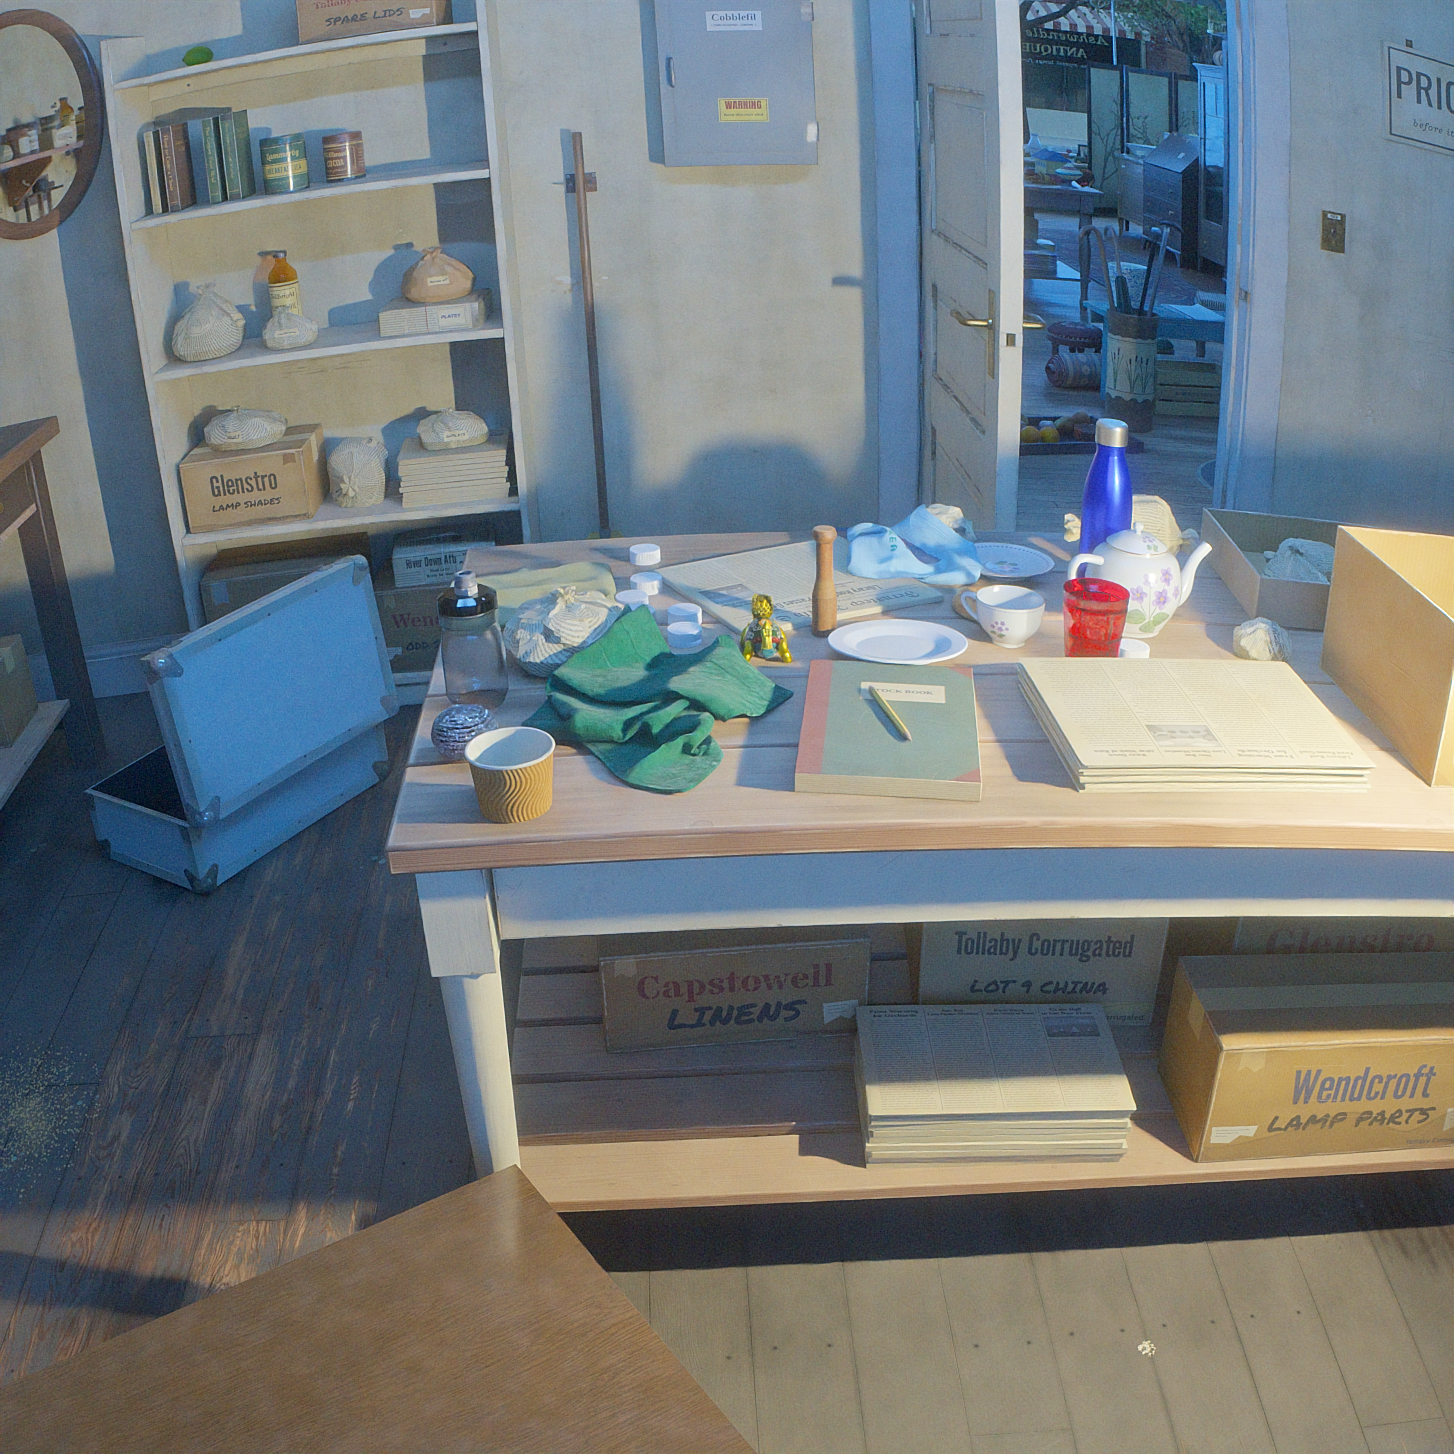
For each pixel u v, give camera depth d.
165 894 3.007
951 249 2.759
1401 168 2.761
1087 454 5.077
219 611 3.418
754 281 3.136
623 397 3.336
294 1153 2.383
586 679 1.700
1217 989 1.928
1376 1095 1.894
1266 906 1.586
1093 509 1.829
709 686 1.645
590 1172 2.030
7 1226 2.292
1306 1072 1.867
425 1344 1.481
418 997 2.675
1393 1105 1.907
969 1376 1.972
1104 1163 1.984
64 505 3.466
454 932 1.591
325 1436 1.400
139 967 2.812
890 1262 2.135
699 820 1.499
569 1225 2.229
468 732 1.587
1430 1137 1.946
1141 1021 2.191
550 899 1.594
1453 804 1.490
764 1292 2.108
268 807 3.040
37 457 2.985
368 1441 1.394
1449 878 1.550
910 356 3.231
